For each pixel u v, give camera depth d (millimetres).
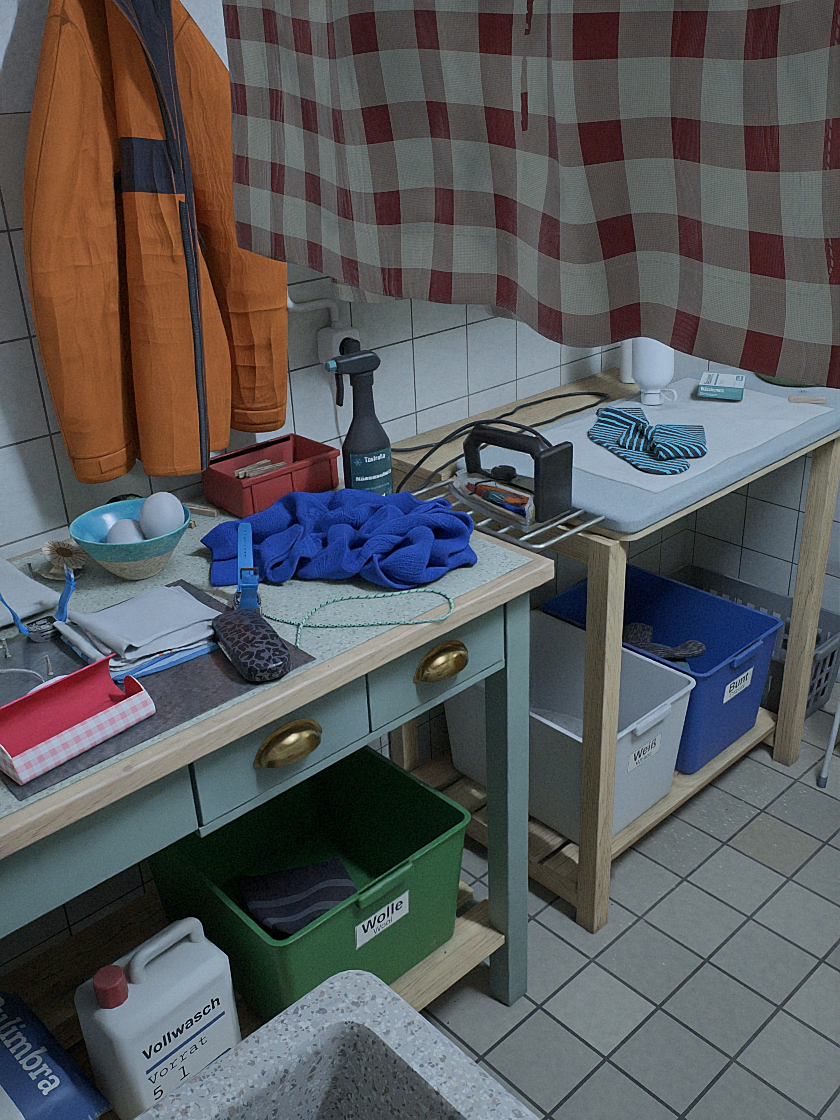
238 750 1218
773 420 1977
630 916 2026
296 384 1854
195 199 1513
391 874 1555
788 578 2747
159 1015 1398
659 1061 1732
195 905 1664
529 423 2118
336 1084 838
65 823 1042
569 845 2075
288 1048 809
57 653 1296
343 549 1438
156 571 1487
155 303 1449
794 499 2657
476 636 1466
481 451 1912
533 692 2453
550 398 2253
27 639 1332
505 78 487
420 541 1428
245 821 1926
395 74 523
